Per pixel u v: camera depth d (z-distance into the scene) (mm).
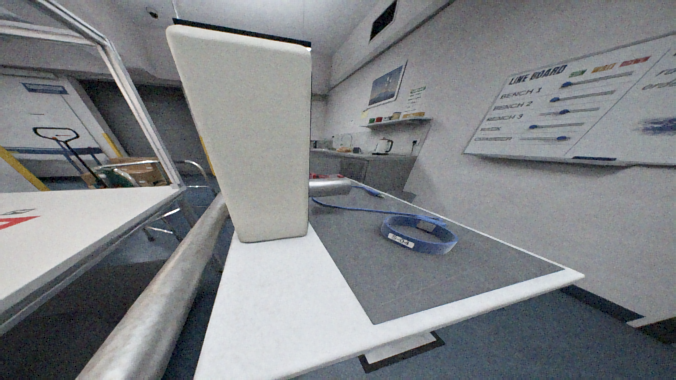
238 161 118
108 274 820
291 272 136
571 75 842
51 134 2971
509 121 1072
